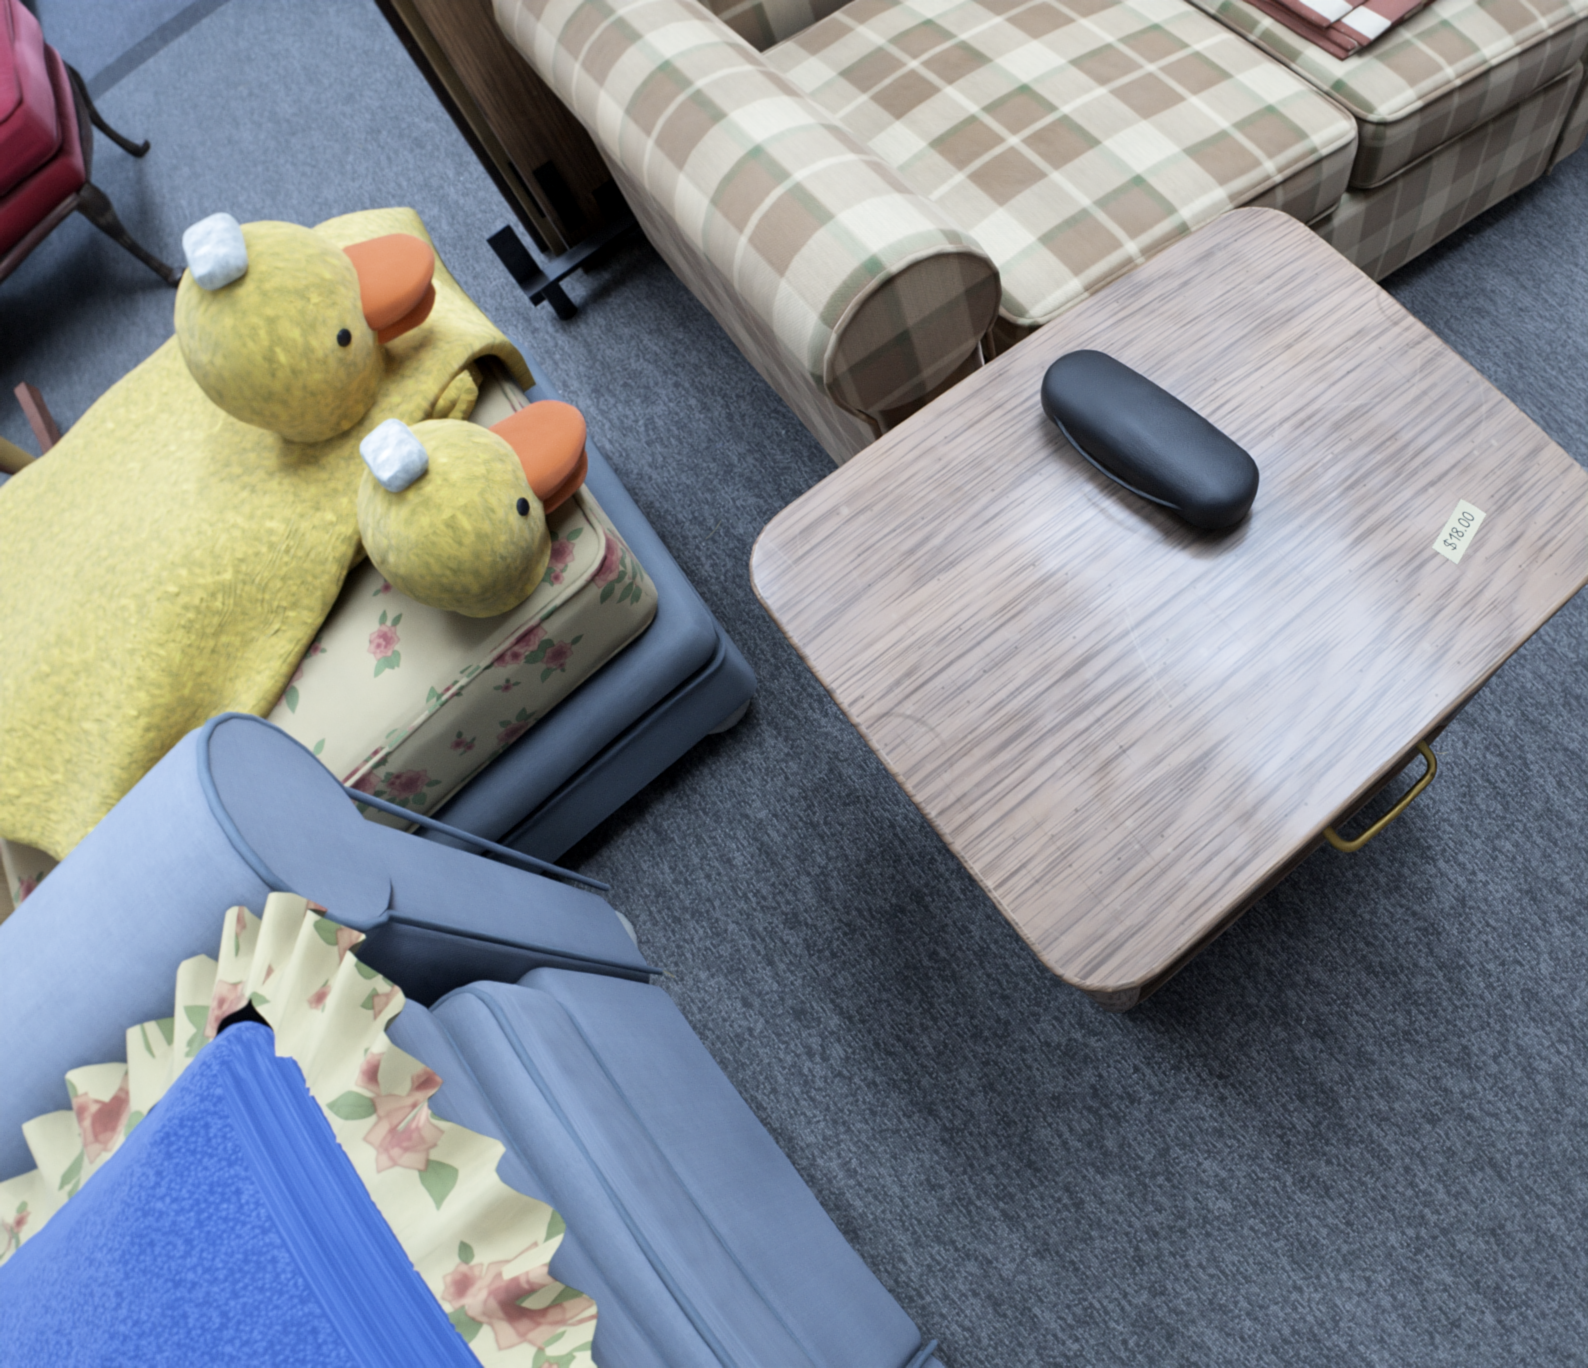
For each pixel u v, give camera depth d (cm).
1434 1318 99.7
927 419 65.5
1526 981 110.3
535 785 92.9
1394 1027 109.1
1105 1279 101.5
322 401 68.1
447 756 82.7
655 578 96.4
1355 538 62.7
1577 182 146.0
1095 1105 107.0
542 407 76.6
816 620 61.3
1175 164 90.9
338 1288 38.2
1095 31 96.9
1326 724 59.2
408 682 77.2
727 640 107.4
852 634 61.0
